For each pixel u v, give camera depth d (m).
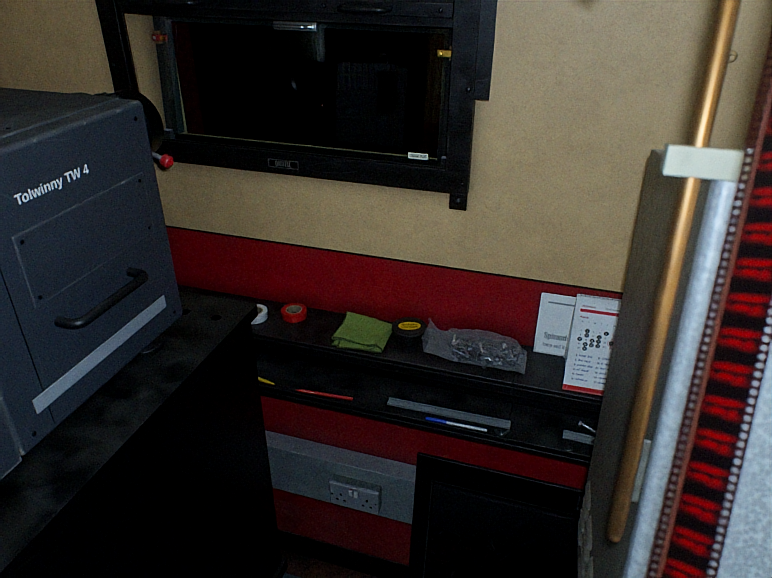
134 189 1.006
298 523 2.012
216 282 1.617
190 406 1.149
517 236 1.298
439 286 1.416
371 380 1.581
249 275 1.572
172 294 1.155
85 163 0.899
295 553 2.091
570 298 1.326
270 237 1.494
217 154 1.396
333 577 2.014
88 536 0.928
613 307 1.212
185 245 1.588
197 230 1.553
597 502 0.791
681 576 0.337
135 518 1.036
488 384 1.320
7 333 0.814
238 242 1.531
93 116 0.907
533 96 1.154
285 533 2.054
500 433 1.402
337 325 1.488
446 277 1.399
